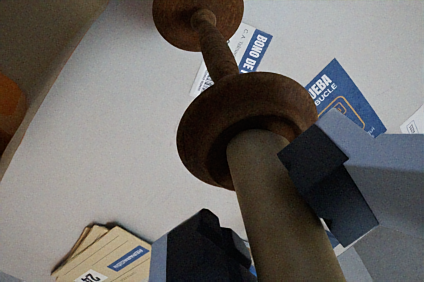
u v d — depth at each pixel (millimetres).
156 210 385
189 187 373
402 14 290
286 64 304
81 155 319
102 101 290
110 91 286
